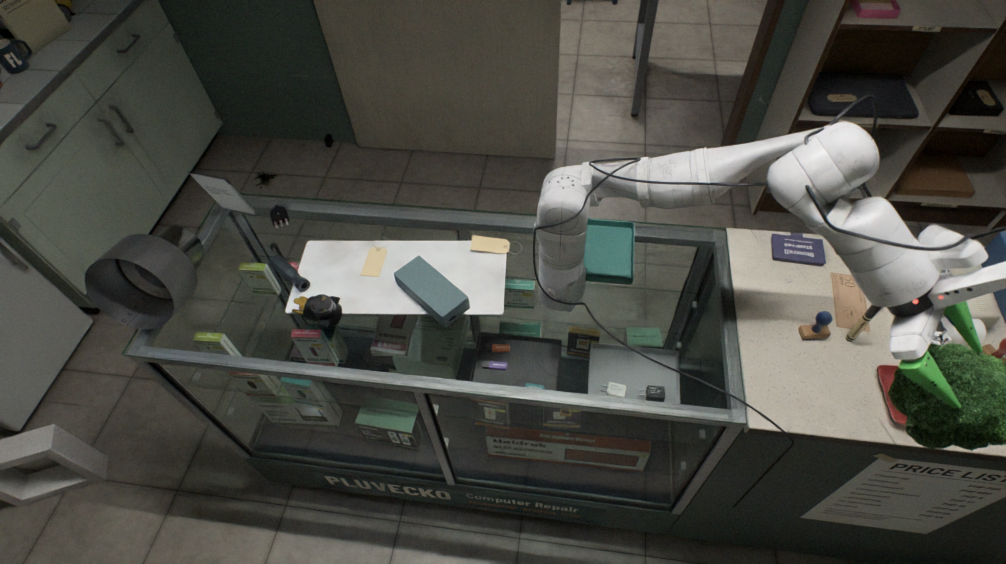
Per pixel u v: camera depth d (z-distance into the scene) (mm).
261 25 2591
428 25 2426
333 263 1359
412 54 2547
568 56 3463
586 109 3153
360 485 1801
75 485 2000
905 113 2166
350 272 1340
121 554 1882
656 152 2920
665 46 3479
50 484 1992
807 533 1563
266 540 1888
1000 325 1185
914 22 1894
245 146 3096
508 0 2293
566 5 3816
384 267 1344
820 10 2045
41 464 2078
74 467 1916
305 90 2844
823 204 621
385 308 1275
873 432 1064
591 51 3483
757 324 1213
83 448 1959
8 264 2012
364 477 1730
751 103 2557
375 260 1356
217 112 3022
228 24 2611
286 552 1863
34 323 2130
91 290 1198
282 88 2854
